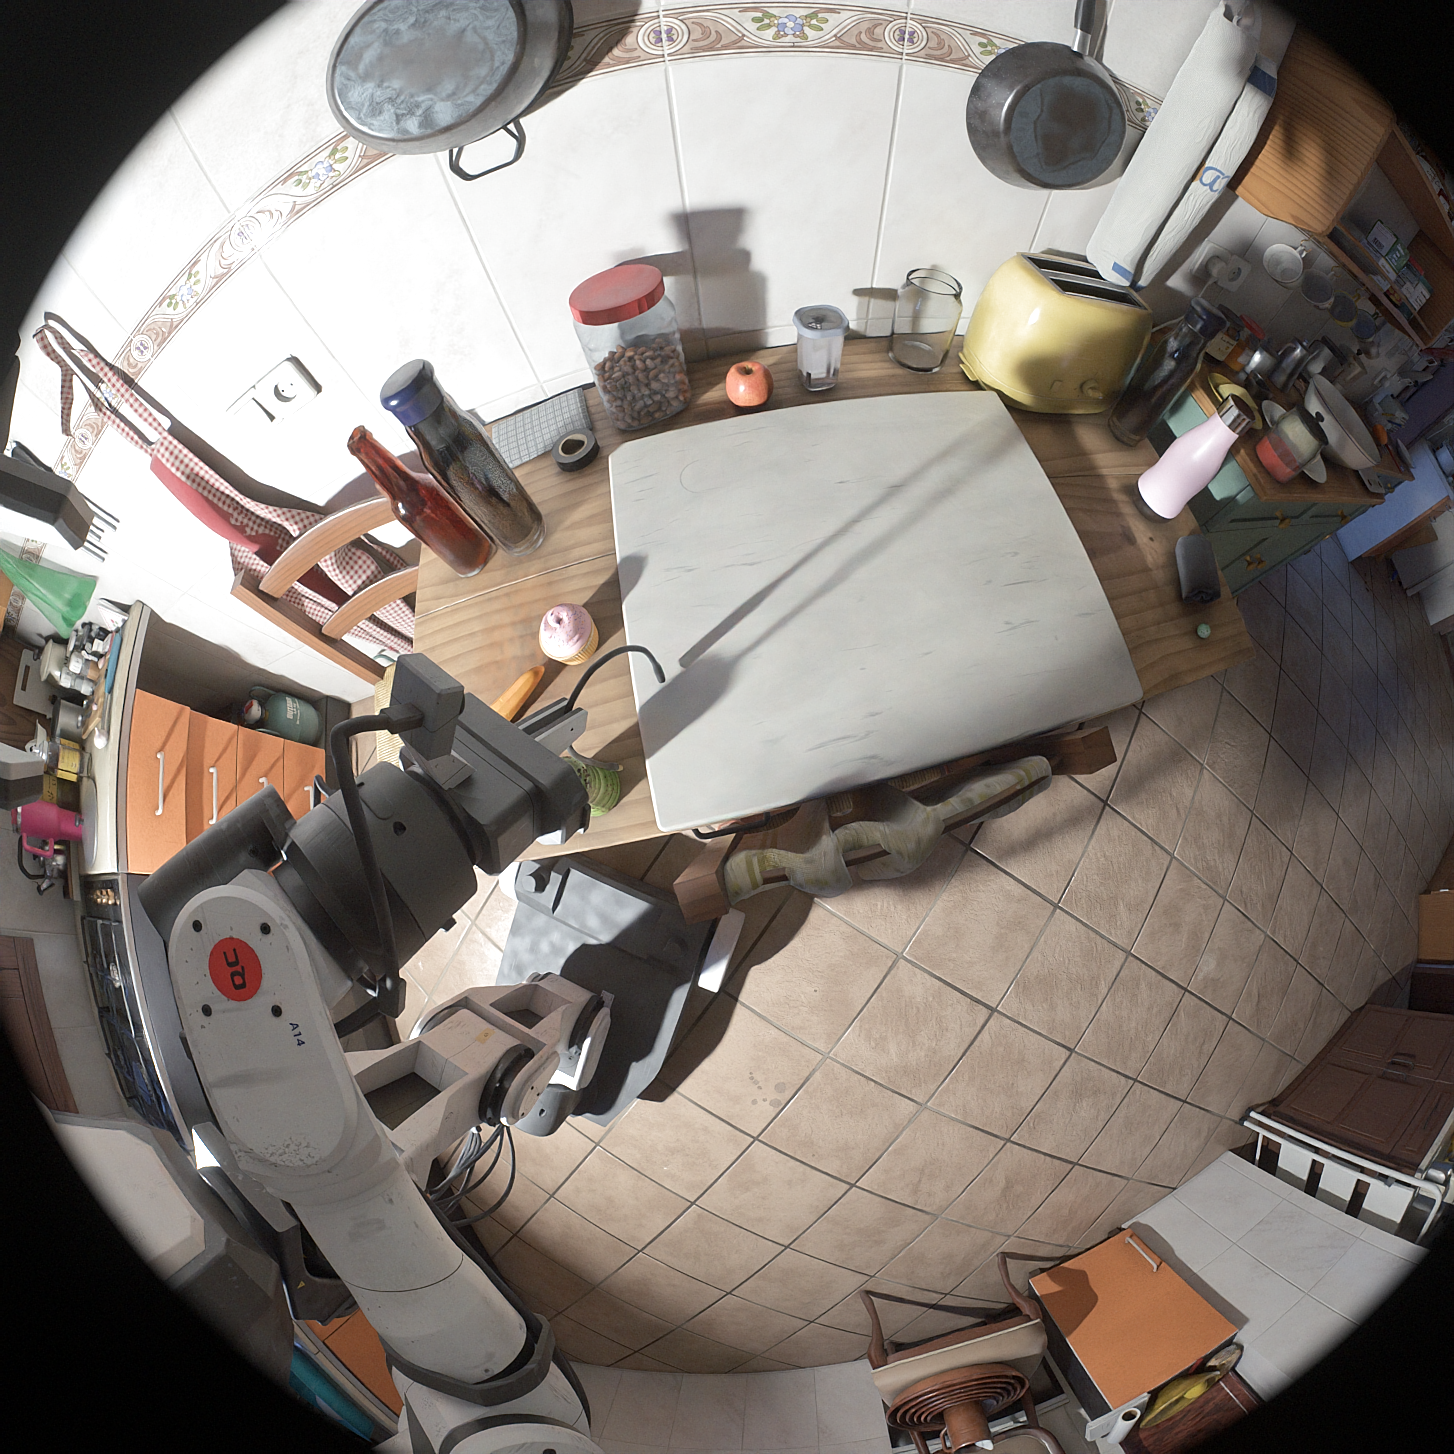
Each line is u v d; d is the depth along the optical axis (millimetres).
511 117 194
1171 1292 373
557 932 974
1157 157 238
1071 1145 928
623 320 417
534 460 569
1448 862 890
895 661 461
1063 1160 915
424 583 524
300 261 222
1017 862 1173
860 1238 870
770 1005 1087
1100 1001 1057
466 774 219
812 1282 813
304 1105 74
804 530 498
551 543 532
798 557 489
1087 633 469
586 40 148
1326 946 1011
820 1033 1066
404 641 993
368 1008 139
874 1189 926
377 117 108
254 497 472
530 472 564
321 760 1070
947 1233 860
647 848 1190
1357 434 471
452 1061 420
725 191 373
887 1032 1064
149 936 330
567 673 490
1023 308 449
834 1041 1060
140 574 388
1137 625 505
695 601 477
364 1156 83
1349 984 939
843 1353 678
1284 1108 746
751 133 303
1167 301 535
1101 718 1271
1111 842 1178
